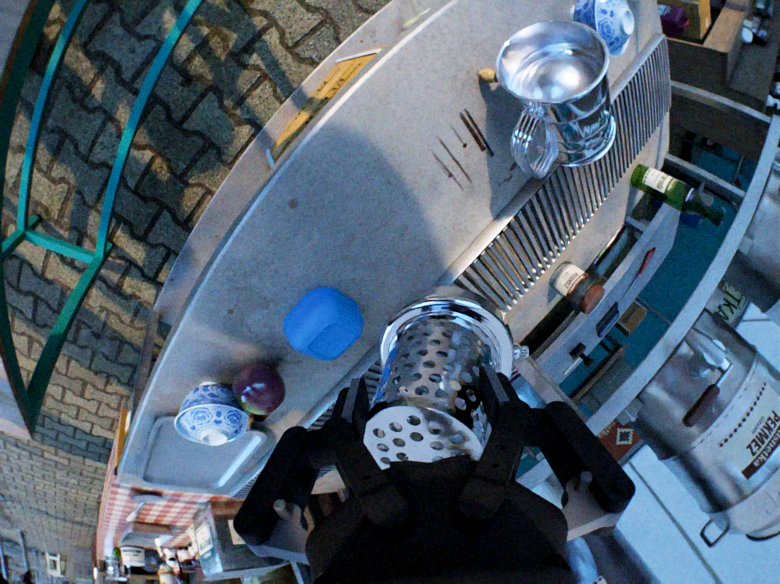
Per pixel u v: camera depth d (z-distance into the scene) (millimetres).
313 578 57
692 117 1177
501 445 95
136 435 359
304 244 332
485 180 398
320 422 513
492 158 381
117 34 437
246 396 340
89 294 802
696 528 943
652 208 2806
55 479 1057
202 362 352
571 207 487
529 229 463
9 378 189
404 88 276
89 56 422
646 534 1302
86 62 425
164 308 847
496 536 64
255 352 387
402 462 101
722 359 221
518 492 78
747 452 189
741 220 284
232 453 497
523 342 2833
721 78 783
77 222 660
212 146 808
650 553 1116
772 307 283
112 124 586
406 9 660
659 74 398
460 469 93
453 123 325
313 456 117
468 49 274
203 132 766
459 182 381
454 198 393
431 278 463
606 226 665
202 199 888
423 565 59
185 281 841
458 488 85
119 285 864
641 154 568
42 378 322
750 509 151
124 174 691
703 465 245
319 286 376
